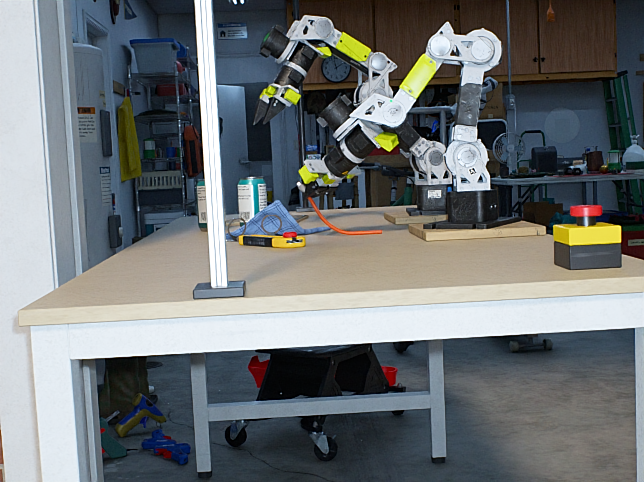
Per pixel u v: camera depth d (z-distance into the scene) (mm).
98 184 3898
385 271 1240
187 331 1067
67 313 1049
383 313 1076
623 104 10534
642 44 11005
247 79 10817
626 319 1090
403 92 1701
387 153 7746
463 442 3039
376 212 2548
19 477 1507
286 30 10792
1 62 1447
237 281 1116
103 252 3926
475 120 1693
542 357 4219
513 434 3098
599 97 11037
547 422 3214
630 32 10985
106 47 7315
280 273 1273
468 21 10214
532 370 3980
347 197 7905
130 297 1107
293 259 1444
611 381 3729
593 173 7203
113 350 1065
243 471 2857
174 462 2975
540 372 3938
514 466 2784
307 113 10788
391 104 1692
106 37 7313
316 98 10736
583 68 10322
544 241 1537
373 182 7662
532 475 2699
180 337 1067
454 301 1068
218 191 1074
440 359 2813
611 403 3411
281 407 2804
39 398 1066
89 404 1641
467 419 3298
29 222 1471
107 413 3492
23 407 1497
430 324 1079
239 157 11434
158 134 9454
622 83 11035
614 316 1089
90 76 3853
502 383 3783
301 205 10259
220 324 1068
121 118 7655
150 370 4339
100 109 3921
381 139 1701
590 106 11042
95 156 3881
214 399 3749
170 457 3002
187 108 10817
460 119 1695
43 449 1071
